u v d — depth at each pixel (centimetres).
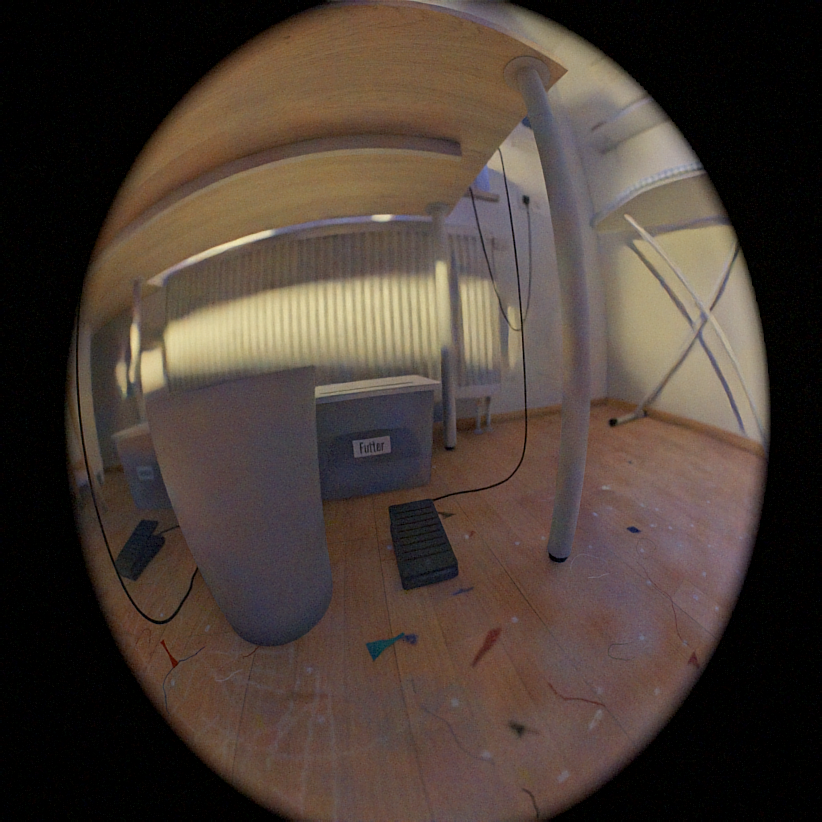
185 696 11.3
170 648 15.8
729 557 15.3
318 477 30.8
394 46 17.9
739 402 41.9
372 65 21.2
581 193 107.4
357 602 32.1
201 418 16.2
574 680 16.7
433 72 23.7
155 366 72.5
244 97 18.2
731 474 32.5
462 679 20.7
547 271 109.7
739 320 36.0
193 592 27.0
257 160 33.6
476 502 55.7
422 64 21.9
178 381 68.1
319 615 28.2
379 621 29.1
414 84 26.4
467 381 95.8
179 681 12.5
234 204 46.6
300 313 78.1
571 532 32.6
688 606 15.6
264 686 17.7
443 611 30.1
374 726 16.0
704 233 43.1
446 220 94.9
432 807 8.3
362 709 17.7
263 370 77.5
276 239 70.5
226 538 18.8
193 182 29.4
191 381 70.2
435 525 42.1
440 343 82.6
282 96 22.2
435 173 55.2
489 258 90.0
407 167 52.1
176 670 13.6
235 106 18.9
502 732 14.2
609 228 89.6
